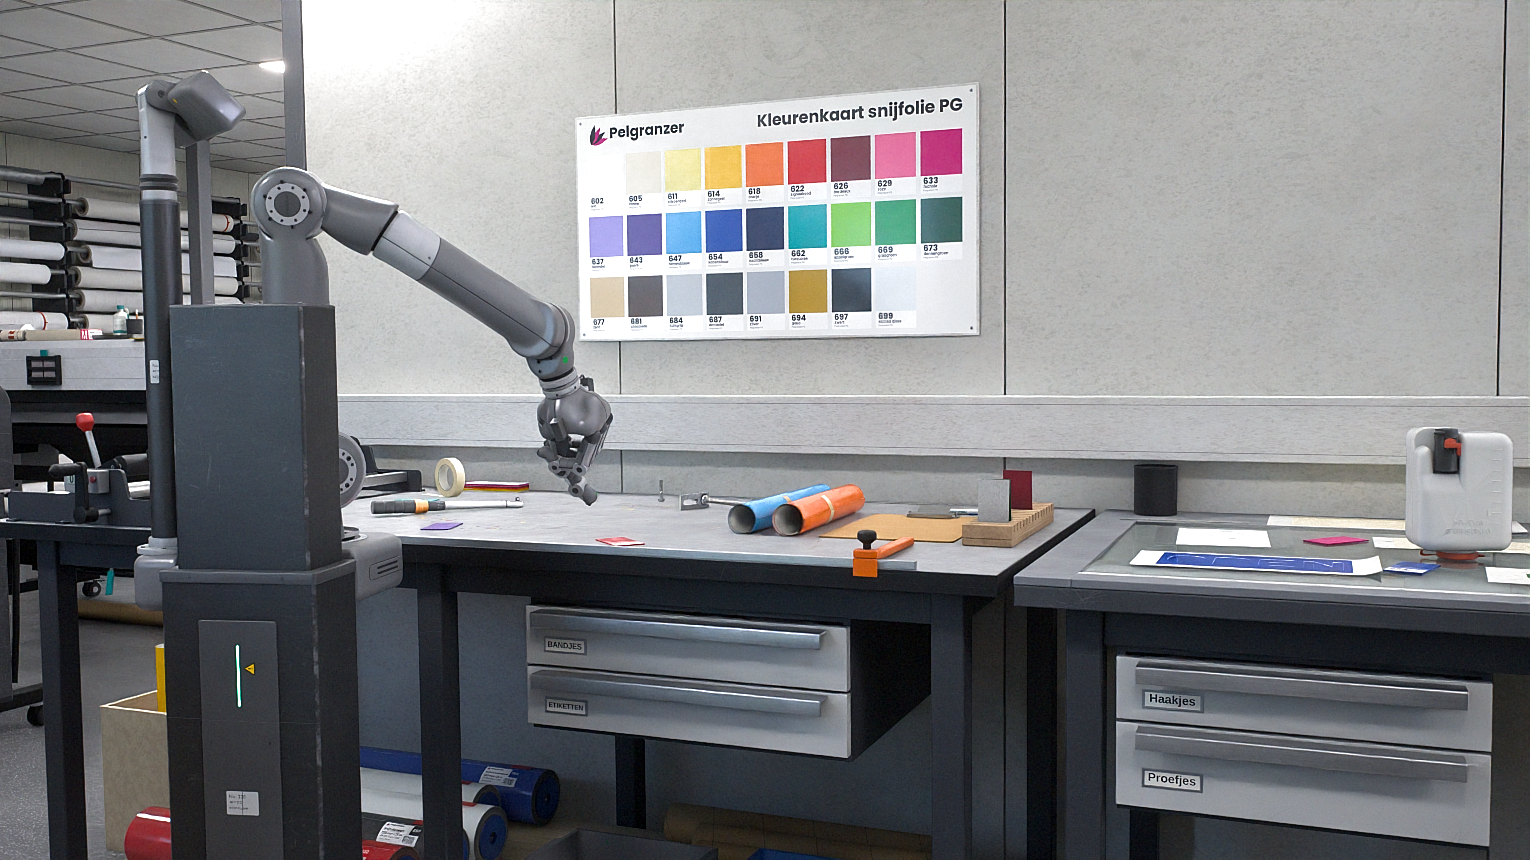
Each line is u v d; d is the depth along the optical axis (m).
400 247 1.942
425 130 3.174
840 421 2.758
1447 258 2.368
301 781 1.796
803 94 2.808
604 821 3.094
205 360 1.799
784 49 2.819
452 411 3.122
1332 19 2.416
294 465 1.788
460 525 2.450
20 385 6.062
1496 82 2.324
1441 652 1.698
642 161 2.951
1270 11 2.455
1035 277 2.646
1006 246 2.664
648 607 2.142
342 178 3.274
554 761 3.137
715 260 2.898
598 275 3.009
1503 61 2.319
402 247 1.943
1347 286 2.432
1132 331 2.581
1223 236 2.508
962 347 2.710
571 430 2.055
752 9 2.841
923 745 2.789
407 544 2.214
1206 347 2.531
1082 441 2.573
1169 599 1.754
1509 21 2.311
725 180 2.878
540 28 3.039
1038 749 2.580
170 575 1.805
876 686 2.131
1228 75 2.489
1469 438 1.895
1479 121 2.337
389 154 3.217
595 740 3.091
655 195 2.944
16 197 8.373
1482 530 1.895
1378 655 1.727
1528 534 2.191
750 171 2.855
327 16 3.263
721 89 2.879
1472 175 2.346
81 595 6.977
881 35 2.737
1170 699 1.819
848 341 2.802
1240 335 2.507
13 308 8.667
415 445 3.168
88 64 6.669
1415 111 2.374
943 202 2.699
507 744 3.184
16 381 6.071
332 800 1.825
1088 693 1.861
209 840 1.819
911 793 2.805
